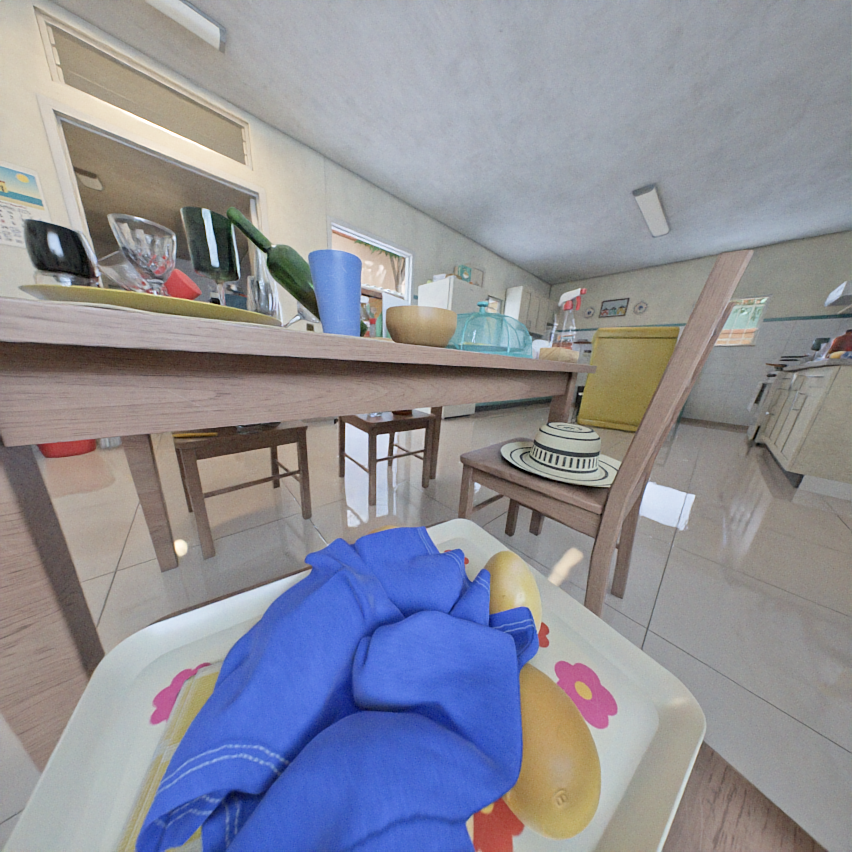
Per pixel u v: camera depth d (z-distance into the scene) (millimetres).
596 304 5196
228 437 867
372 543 277
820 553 1141
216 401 295
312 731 166
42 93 1501
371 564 264
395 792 121
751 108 1817
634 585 911
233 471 1619
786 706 593
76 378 227
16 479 219
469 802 128
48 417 222
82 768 165
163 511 818
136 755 174
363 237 2916
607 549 540
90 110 1613
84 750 171
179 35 1578
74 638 260
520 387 742
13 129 1471
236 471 1621
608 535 535
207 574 859
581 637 268
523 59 1603
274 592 289
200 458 847
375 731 145
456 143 2236
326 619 200
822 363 1744
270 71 1750
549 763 143
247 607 274
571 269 4845
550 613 293
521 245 4014
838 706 598
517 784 143
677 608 830
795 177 2401
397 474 1707
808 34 1417
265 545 1005
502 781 136
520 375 726
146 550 947
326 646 190
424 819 117
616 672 238
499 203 3020
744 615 818
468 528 423
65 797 153
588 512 565
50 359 216
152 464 773
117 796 158
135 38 1606
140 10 1472
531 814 138
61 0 1447
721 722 559
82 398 231
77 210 1663
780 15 1350
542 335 5510
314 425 2827
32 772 445
